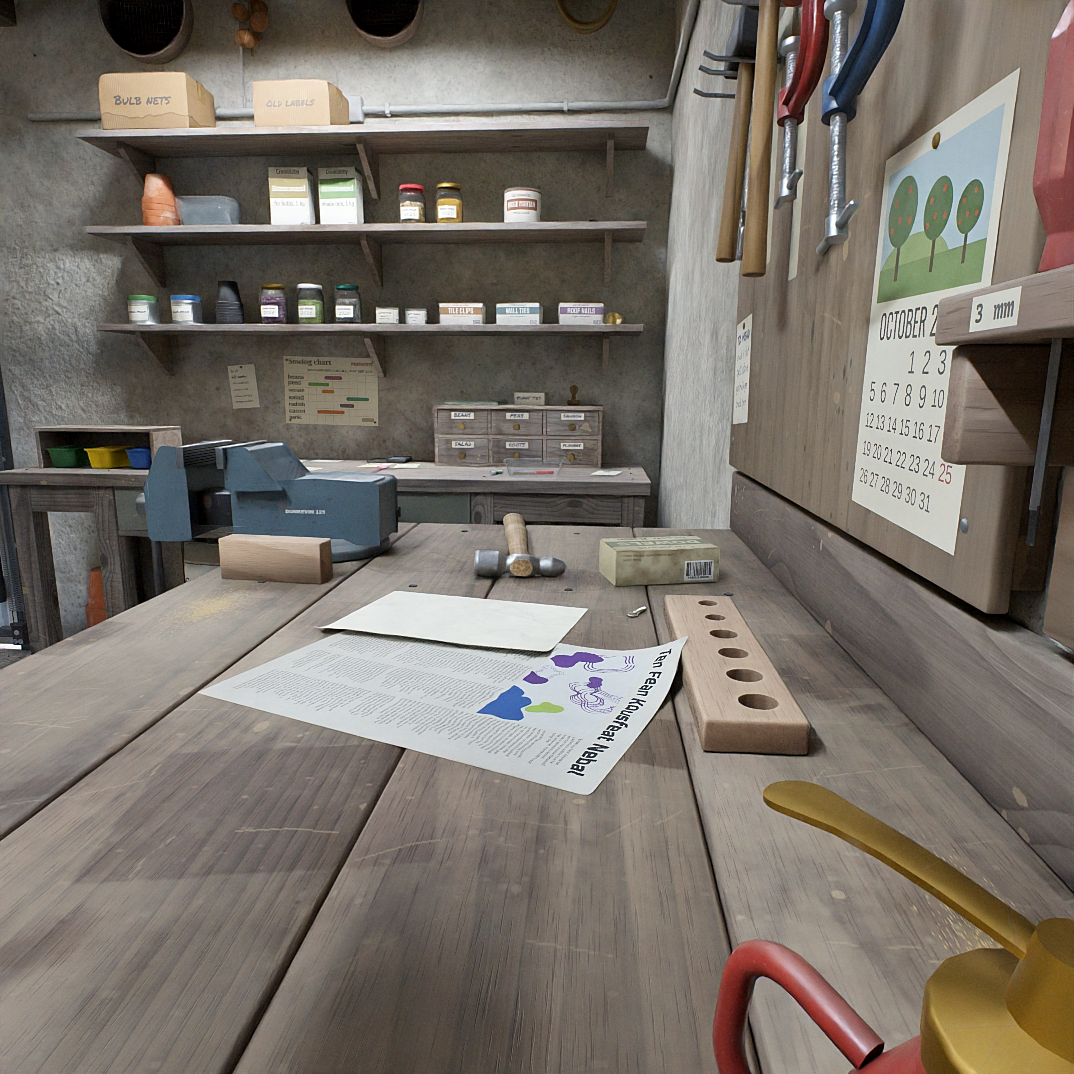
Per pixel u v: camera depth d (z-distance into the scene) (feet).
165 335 9.107
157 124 8.012
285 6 8.410
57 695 1.688
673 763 1.400
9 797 1.269
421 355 9.055
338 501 3.017
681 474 6.684
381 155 8.643
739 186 2.833
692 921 0.985
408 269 8.869
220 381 9.303
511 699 1.679
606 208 8.572
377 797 1.296
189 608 2.355
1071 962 0.387
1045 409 0.915
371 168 8.358
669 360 8.060
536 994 0.864
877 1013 0.843
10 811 1.228
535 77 8.360
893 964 0.915
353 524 3.031
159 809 1.239
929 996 0.438
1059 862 1.066
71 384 9.454
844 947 0.942
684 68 7.165
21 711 1.604
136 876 1.069
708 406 5.133
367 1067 0.770
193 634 2.109
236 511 3.058
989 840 1.169
